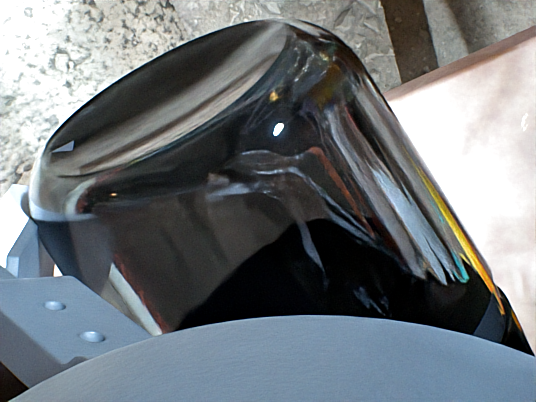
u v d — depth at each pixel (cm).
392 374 9.4
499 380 9.7
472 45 133.2
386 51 135.3
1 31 129.0
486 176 55.7
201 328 10.4
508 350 10.4
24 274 20.0
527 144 54.8
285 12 136.4
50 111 131.1
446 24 133.1
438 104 55.1
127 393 9.6
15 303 15.9
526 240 56.2
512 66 53.9
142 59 135.6
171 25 138.2
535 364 10.3
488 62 54.1
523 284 56.8
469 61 54.9
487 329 21.5
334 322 10.3
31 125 130.5
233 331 10.2
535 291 56.8
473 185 55.9
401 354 9.8
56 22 131.4
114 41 134.2
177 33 138.5
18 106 130.1
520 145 54.9
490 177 55.6
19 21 129.7
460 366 9.8
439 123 55.4
